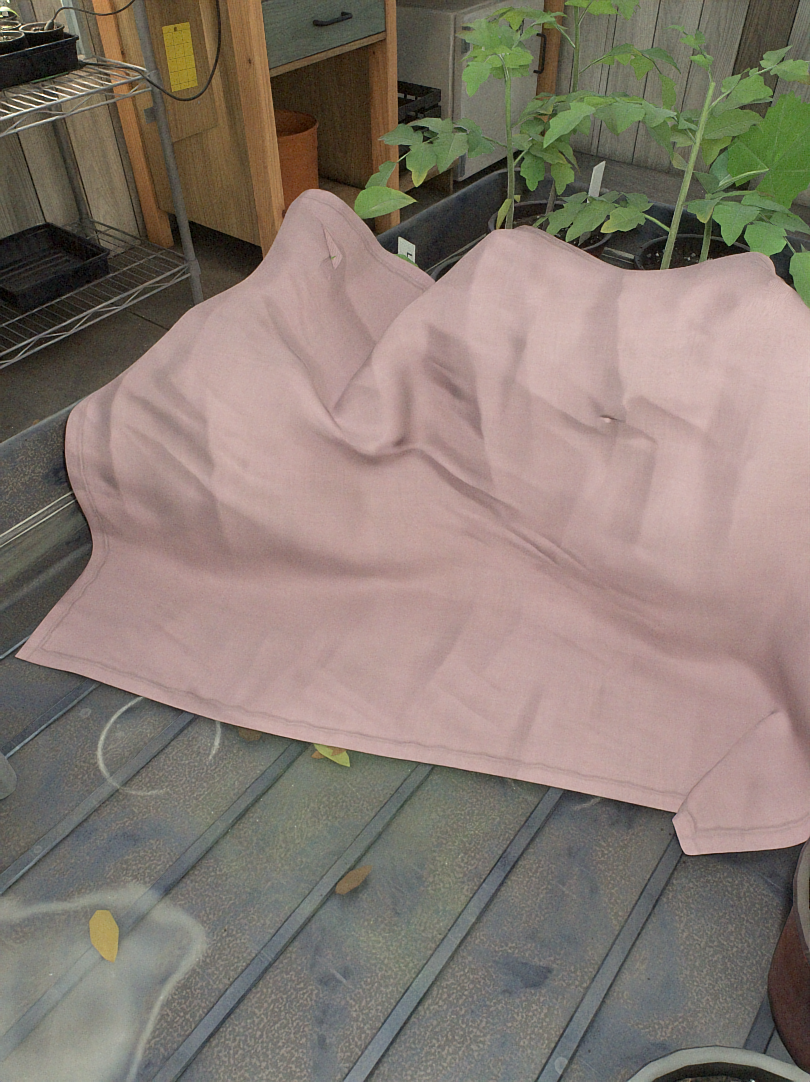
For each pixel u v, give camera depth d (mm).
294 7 1857
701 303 362
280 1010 340
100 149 2253
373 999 343
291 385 420
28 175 2126
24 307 1884
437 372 440
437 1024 336
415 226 683
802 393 341
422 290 498
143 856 388
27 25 1741
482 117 2671
